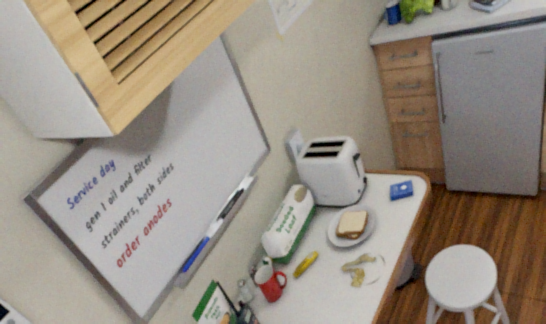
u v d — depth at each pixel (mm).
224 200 1400
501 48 1818
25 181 904
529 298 1908
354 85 2065
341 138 1562
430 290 1582
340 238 1498
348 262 1404
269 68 1521
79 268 1026
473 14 1835
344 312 1288
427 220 2475
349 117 2064
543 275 1953
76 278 1023
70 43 612
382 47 2156
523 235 2140
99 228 1044
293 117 1681
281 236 1468
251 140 1473
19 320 910
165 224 1211
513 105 1956
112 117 678
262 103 1514
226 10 851
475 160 2266
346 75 1988
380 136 2394
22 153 893
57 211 955
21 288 924
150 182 1151
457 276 1578
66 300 1009
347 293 1332
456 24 1850
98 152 1017
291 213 1520
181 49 772
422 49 2050
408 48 2085
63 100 708
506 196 2351
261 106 1512
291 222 1509
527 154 2082
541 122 1947
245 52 1409
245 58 1412
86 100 663
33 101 778
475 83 1982
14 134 877
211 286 1325
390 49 2140
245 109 1428
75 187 982
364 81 2148
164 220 1206
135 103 709
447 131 2239
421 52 2063
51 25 589
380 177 1645
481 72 1933
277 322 1371
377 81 2273
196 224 1310
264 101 1522
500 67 1873
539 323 1816
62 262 990
